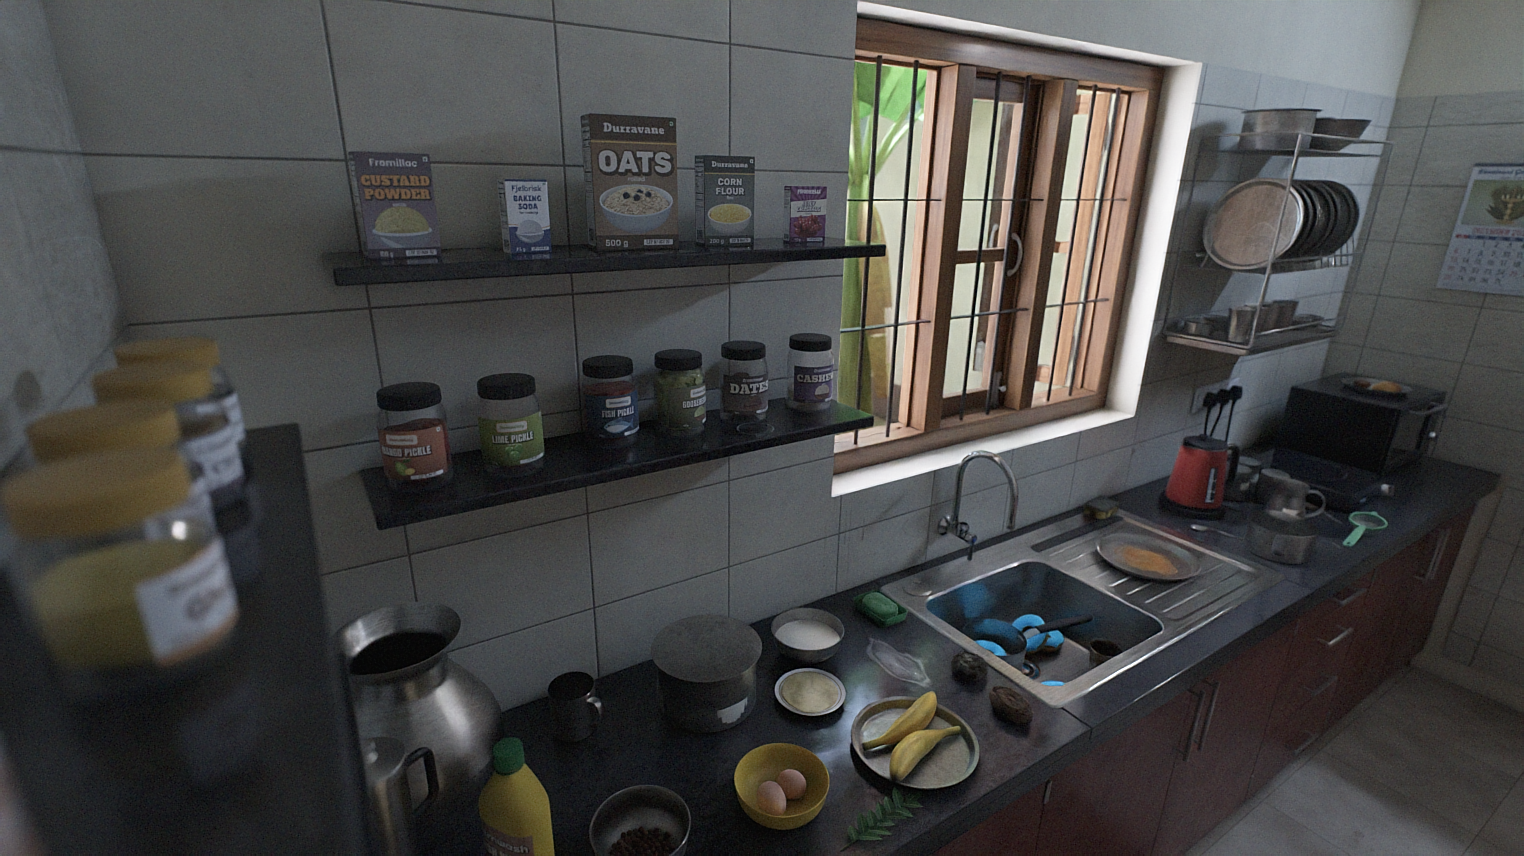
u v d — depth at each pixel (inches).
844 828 44.41
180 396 18.96
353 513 44.08
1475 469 103.30
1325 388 104.18
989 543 79.66
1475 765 94.56
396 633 43.59
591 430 47.16
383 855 33.00
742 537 61.32
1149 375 89.43
